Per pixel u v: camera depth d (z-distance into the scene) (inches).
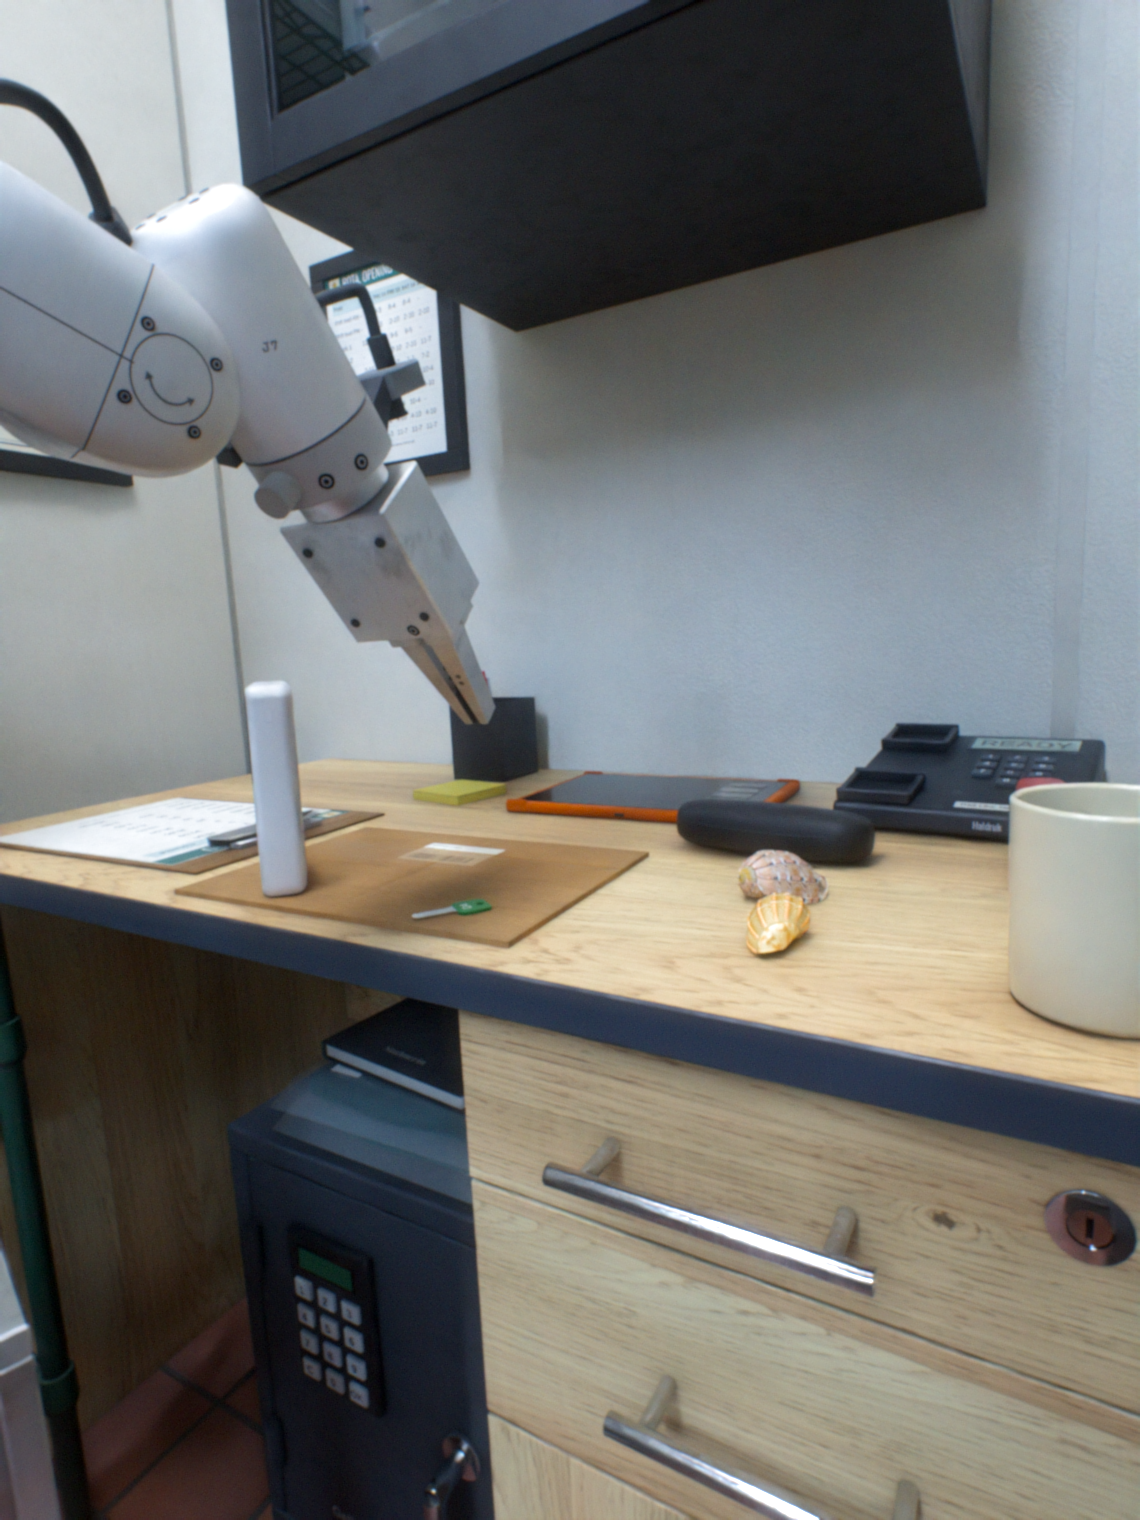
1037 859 14.23
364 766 48.47
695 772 40.58
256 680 55.37
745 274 35.90
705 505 38.32
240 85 27.06
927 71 23.22
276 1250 31.80
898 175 28.60
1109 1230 13.63
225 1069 45.54
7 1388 15.09
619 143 25.95
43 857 29.96
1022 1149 14.15
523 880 23.82
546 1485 21.11
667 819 30.59
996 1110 13.14
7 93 11.31
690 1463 16.64
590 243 32.53
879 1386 16.13
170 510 51.34
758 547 37.40
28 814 44.82
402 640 21.34
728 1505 18.36
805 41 21.79
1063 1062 13.19
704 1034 15.54
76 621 46.66
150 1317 42.18
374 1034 32.91
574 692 43.31
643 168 27.42
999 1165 14.38
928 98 24.43
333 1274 29.56
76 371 11.54
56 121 12.16
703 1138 17.26
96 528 47.45
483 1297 21.22
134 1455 38.16
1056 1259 14.15
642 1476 19.48
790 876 20.92
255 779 22.55
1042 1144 12.89
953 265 32.03
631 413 39.44
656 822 30.94
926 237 32.33
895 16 21.04
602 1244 19.02
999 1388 14.97
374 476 17.95
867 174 28.44
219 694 54.79
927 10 20.88
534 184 28.08
